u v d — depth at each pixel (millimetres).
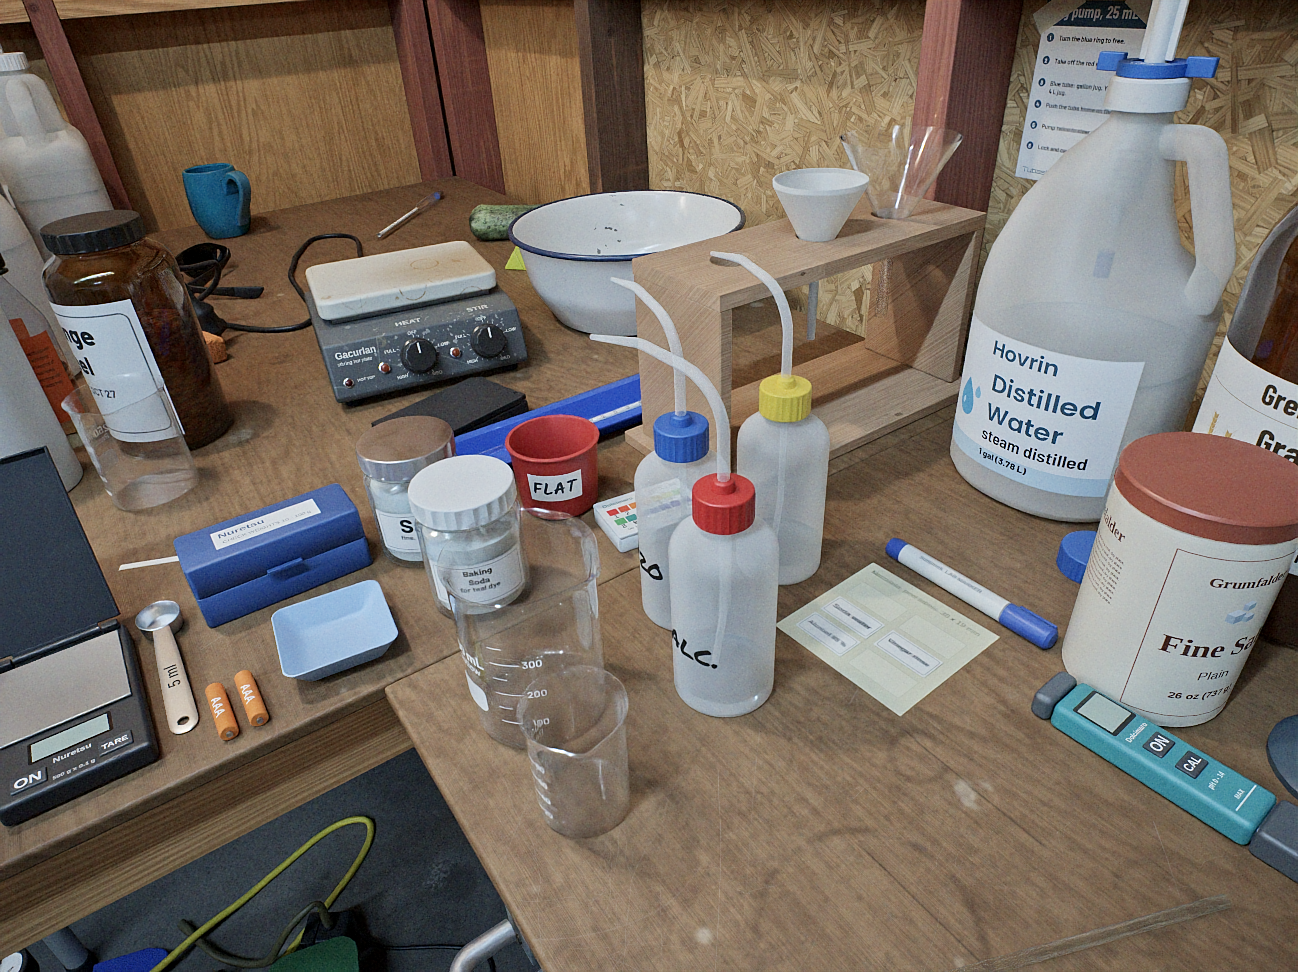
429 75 1597
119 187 1392
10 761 457
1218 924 366
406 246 1300
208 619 559
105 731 471
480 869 1362
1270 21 602
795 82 990
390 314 853
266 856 1402
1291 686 476
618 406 803
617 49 1182
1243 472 413
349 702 503
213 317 962
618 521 619
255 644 549
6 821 434
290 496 701
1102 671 460
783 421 516
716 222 1032
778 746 458
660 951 368
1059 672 472
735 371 862
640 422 779
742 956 364
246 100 1518
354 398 821
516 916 386
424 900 1322
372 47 1599
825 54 940
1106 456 572
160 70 1428
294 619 550
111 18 1362
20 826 439
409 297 847
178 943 1283
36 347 734
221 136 1520
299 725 490
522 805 435
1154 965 353
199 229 1449
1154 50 503
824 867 397
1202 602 407
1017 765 440
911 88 864
